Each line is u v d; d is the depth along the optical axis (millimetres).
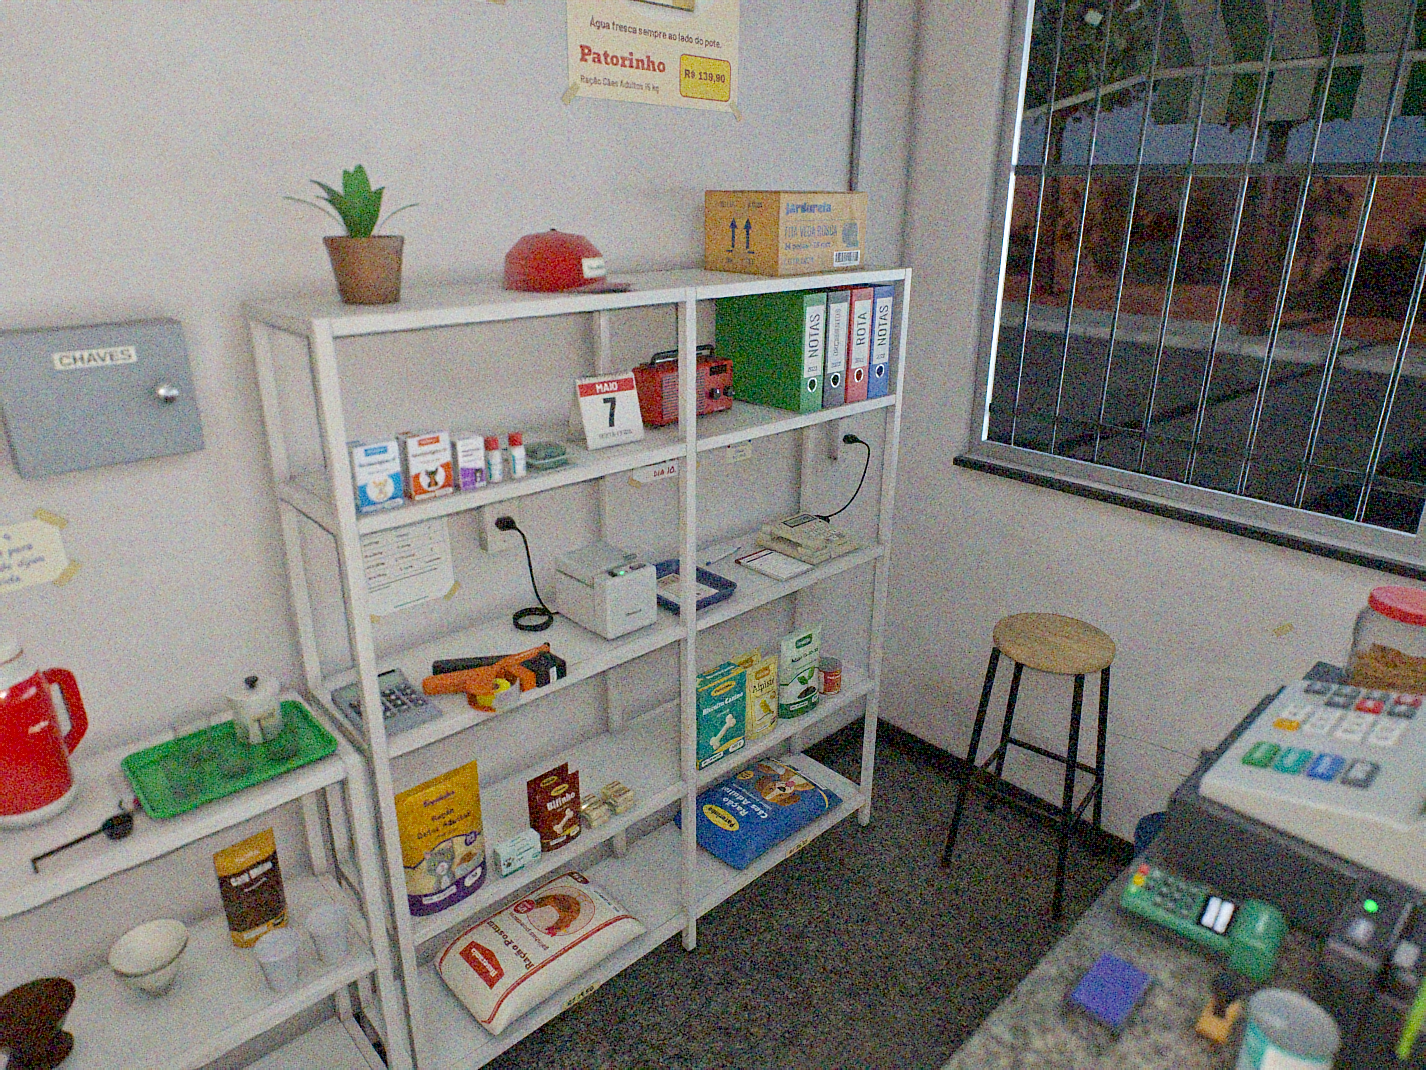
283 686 1698
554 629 1923
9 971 1498
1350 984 891
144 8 1303
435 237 1682
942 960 2239
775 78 2148
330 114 1507
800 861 2565
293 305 1414
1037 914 2383
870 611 3008
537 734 2154
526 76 1724
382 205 1602
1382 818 1014
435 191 1660
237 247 1462
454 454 1499
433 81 1608
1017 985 2170
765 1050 2001
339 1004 1907
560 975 1974
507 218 1771
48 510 1376
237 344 1498
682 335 1745
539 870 1826
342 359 1622
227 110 1405
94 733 1497
